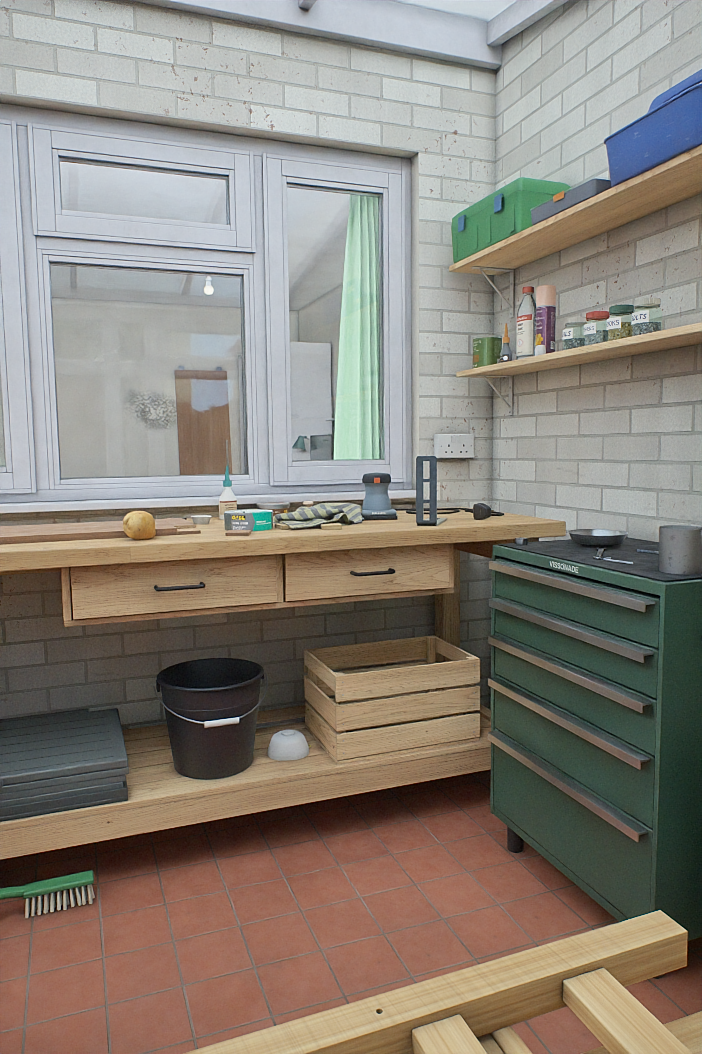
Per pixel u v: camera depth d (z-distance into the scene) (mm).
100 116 2260
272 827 2186
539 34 2389
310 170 2483
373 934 1701
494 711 2034
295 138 2437
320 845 2084
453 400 2694
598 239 2174
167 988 1538
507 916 1760
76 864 2003
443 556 2087
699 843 1514
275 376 2507
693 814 1501
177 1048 1384
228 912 1788
